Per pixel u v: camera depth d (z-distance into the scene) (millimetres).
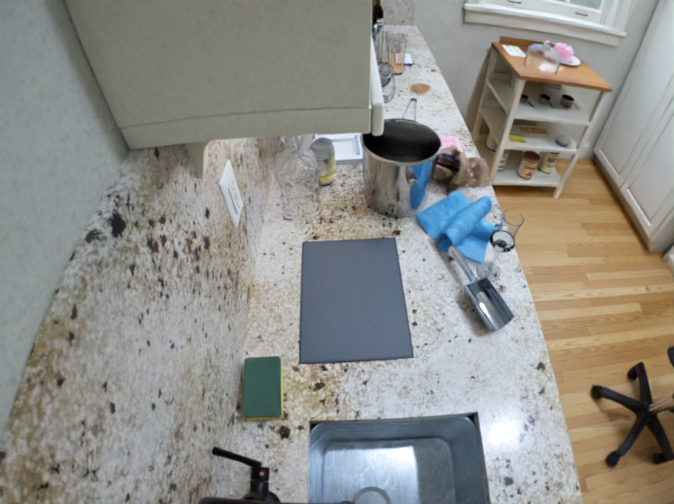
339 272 800
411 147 918
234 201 635
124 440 278
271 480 545
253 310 746
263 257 831
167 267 397
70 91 240
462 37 1885
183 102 303
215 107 311
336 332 713
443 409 622
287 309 749
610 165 2271
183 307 436
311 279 789
